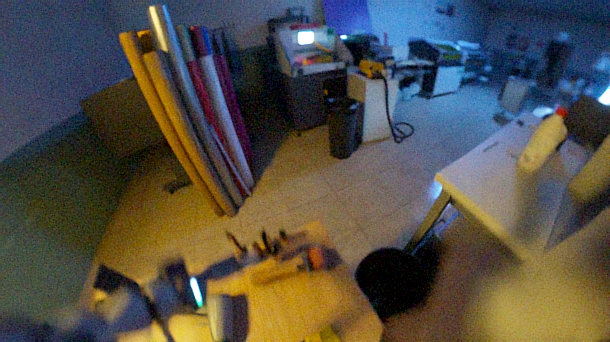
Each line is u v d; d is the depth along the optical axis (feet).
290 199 5.310
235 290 1.003
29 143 2.147
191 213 5.099
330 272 1.075
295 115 7.357
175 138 3.237
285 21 10.023
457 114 8.896
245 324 0.834
